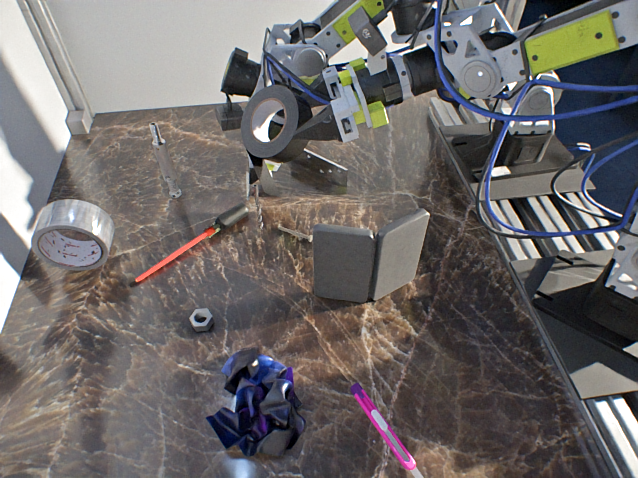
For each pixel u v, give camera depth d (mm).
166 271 777
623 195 2138
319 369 662
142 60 1005
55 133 952
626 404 629
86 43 962
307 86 665
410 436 601
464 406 627
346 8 668
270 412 586
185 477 567
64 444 592
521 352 680
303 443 594
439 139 1019
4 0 809
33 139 860
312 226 845
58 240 777
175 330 703
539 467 576
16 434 600
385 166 958
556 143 919
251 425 606
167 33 971
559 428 607
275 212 869
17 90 822
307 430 605
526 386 645
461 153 897
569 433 603
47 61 938
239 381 616
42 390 640
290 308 729
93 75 1014
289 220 855
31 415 617
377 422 604
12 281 744
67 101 1008
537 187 848
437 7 505
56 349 681
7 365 664
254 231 837
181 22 959
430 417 617
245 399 620
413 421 613
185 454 585
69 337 694
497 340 693
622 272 579
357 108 546
